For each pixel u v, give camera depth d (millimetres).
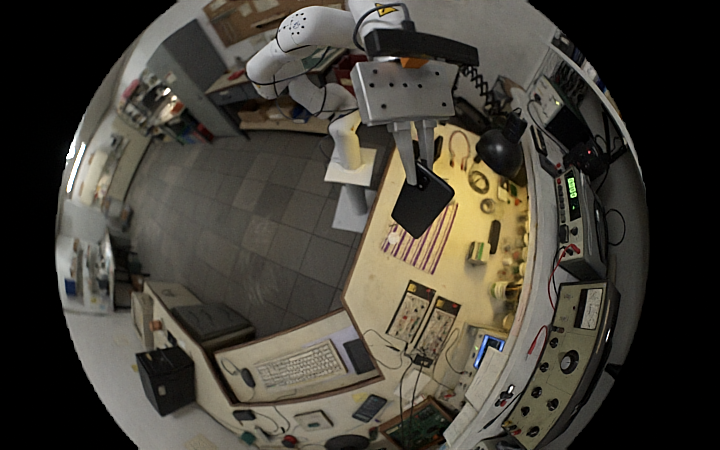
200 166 1880
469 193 682
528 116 293
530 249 295
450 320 588
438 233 662
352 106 561
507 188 636
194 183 1830
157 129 1841
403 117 192
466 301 605
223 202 1685
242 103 1577
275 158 1706
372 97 164
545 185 253
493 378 248
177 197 1844
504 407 176
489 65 582
